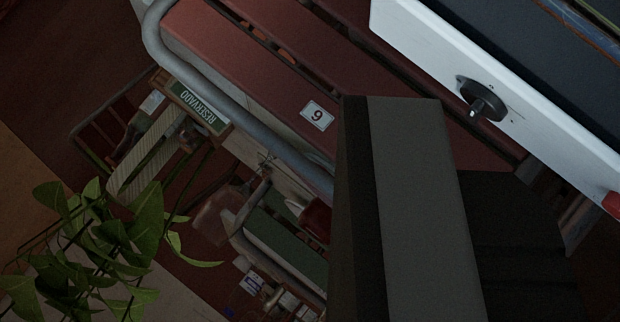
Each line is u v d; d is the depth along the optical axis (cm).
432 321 7.1
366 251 7.7
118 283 674.6
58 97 550.2
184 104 221.8
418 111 9.4
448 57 111.2
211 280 674.7
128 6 549.2
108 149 478.5
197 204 649.2
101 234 520.9
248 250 312.9
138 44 593.0
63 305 518.5
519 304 8.1
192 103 222.0
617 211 109.7
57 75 532.2
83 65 550.4
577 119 108.4
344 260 8.5
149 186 499.1
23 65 494.4
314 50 164.7
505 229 8.9
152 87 236.6
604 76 109.1
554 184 429.8
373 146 8.9
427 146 8.9
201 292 673.6
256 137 160.2
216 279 674.7
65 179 633.3
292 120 161.3
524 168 162.4
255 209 313.2
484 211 9.1
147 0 202.7
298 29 165.3
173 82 220.1
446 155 8.8
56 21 493.4
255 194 312.9
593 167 108.9
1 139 525.5
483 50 107.3
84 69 554.7
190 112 222.9
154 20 163.1
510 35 109.7
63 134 587.2
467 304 7.3
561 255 8.7
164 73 234.4
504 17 110.0
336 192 9.9
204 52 162.9
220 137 243.1
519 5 110.2
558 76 109.1
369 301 7.3
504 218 9.0
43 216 642.1
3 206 581.3
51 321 671.3
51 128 568.3
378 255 7.7
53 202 527.1
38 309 574.7
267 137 159.8
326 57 164.5
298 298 422.0
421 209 8.2
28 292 480.9
